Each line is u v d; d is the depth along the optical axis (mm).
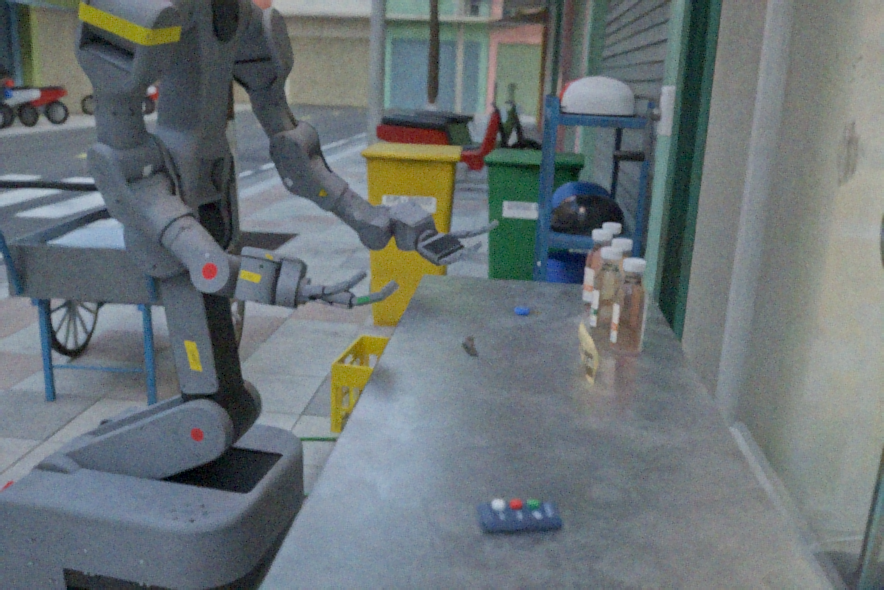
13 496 1658
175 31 1387
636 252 2790
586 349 1313
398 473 978
